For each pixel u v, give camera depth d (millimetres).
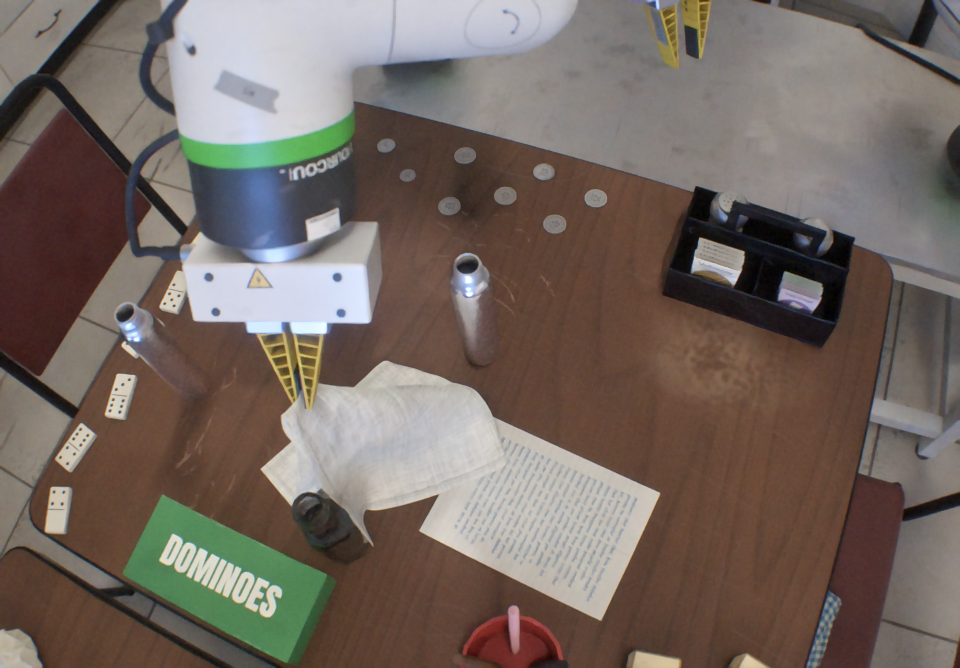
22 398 1631
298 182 421
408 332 784
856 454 692
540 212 836
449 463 716
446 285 805
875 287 768
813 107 1061
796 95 1073
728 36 1135
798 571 650
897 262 949
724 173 1016
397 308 797
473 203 848
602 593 657
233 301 480
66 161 962
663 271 794
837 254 758
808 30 1135
